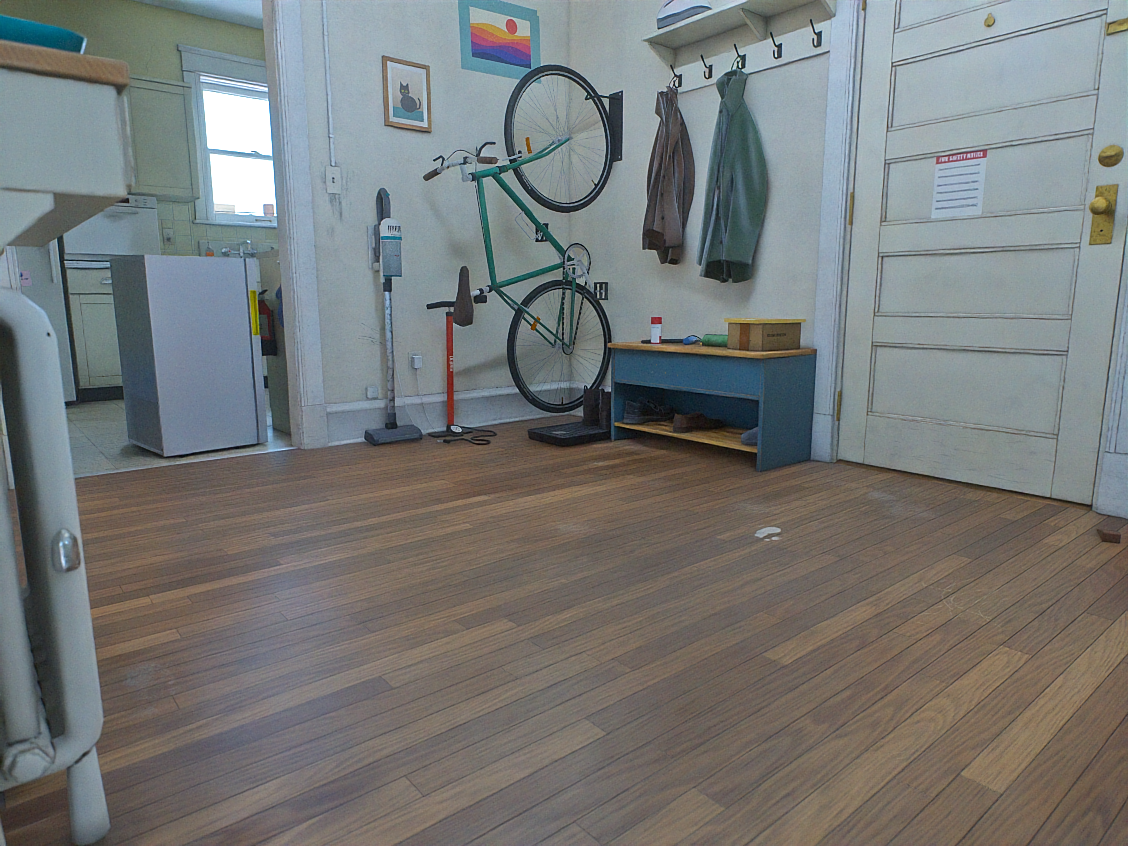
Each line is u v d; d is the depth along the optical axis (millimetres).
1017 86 2375
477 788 1020
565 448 3314
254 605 1629
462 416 3823
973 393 2585
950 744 1117
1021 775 1045
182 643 1450
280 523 2221
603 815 966
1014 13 2349
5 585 828
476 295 3371
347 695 1259
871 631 1495
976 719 1183
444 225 3622
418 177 3499
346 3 3175
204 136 5527
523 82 3376
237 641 1458
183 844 916
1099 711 1205
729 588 1717
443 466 2966
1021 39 2352
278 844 916
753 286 3225
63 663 875
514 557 1926
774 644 1440
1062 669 1341
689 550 1976
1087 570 1825
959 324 2584
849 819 957
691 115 3381
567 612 1589
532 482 2706
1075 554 1938
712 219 3162
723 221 3138
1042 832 933
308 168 3144
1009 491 2535
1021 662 1367
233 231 5738
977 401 2578
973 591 1697
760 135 3112
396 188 3435
